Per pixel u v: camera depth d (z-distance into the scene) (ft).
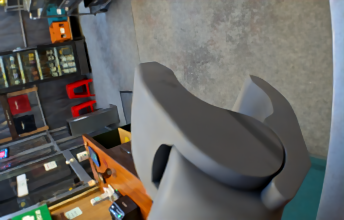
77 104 14.248
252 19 4.148
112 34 9.247
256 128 0.352
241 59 4.621
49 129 13.170
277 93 0.483
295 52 3.658
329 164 1.095
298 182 0.273
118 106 10.778
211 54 5.251
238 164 0.284
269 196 0.271
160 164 0.450
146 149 0.438
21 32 11.521
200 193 0.282
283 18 3.651
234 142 0.317
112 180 4.548
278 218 0.281
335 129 1.034
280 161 0.301
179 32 5.928
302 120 3.870
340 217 1.068
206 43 5.280
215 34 4.987
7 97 11.095
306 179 3.052
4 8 10.455
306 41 3.445
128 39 8.251
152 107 0.370
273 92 0.482
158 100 0.366
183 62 6.134
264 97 0.468
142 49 7.647
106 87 11.428
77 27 12.966
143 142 0.445
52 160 8.765
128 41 8.290
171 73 0.471
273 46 3.965
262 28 4.037
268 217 0.270
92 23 10.796
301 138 0.352
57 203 5.529
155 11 6.502
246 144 0.318
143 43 7.495
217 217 0.249
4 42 10.991
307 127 3.818
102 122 10.593
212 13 4.880
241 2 4.223
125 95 9.720
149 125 0.398
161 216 0.279
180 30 5.875
